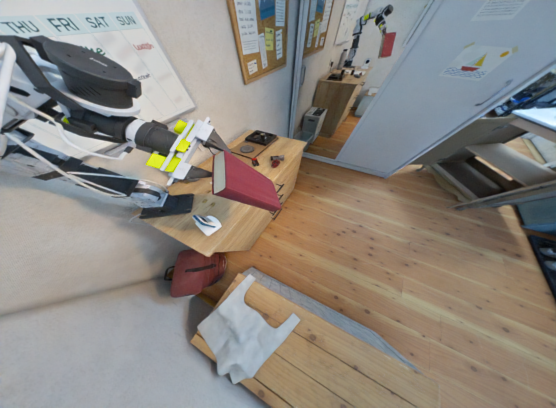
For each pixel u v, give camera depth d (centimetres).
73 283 56.9
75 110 17.5
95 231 54.1
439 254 118.1
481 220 135.4
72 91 16.4
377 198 153.5
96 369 42.1
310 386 53.8
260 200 33.0
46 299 52.1
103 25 33.0
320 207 148.3
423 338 88.9
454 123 100.5
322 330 63.0
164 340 59.6
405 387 53.1
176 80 50.2
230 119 82.3
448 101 91.9
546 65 67.6
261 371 56.3
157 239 82.5
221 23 53.8
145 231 72.8
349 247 123.3
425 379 54.2
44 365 38.3
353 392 52.7
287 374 55.7
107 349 47.9
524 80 73.6
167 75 47.4
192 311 83.8
